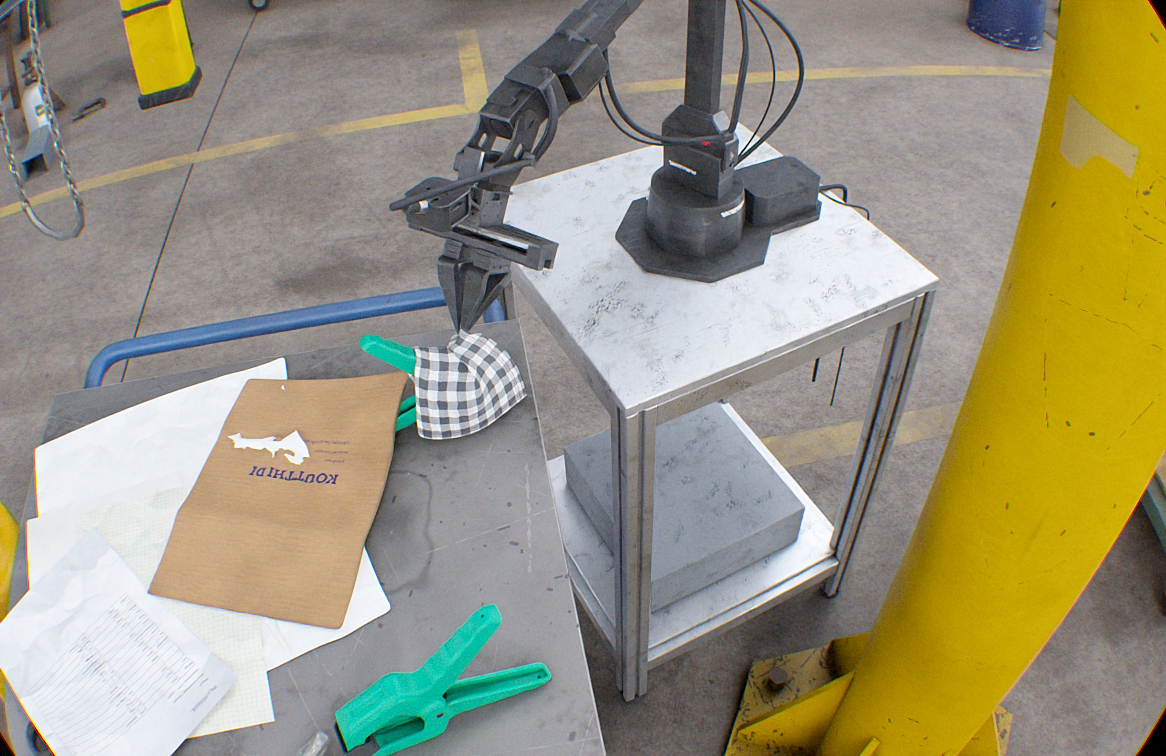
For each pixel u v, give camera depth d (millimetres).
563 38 808
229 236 2632
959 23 3752
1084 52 476
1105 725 1312
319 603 749
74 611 738
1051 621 800
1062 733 1331
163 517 827
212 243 2611
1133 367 552
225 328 1073
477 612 601
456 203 740
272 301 2374
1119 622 1485
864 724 1093
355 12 4034
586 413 2012
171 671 696
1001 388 680
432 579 772
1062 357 598
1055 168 554
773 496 1502
